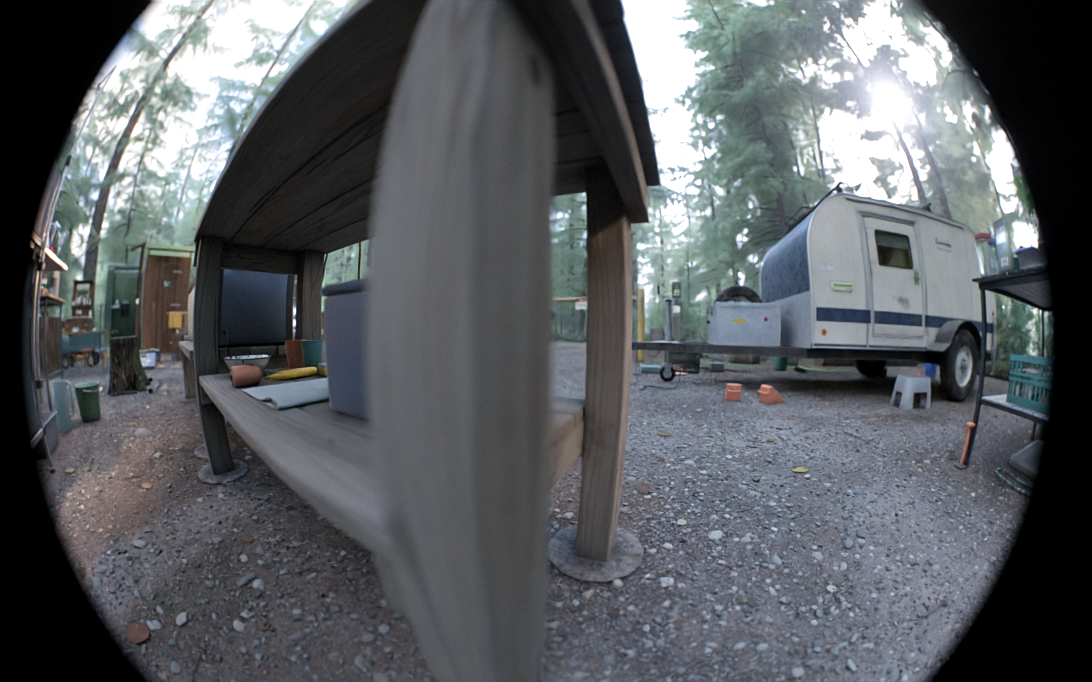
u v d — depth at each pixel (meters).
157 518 0.277
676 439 1.255
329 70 0.208
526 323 0.156
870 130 4.982
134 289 2.877
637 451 1.150
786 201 8.682
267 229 0.656
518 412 0.151
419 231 0.122
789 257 2.043
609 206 0.497
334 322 0.410
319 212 0.624
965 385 0.776
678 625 0.337
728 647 0.262
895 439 0.773
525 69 0.140
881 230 1.309
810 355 1.744
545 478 0.188
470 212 0.112
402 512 0.137
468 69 0.111
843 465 0.731
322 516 0.586
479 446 0.120
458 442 0.118
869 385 1.975
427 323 0.122
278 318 0.998
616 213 0.493
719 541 0.541
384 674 0.231
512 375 0.144
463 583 0.124
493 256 0.125
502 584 0.137
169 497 0.376
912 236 1.147
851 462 0.727
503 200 0.130
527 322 0.157
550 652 0.315
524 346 0.155
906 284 1.237
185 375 1.203
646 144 0.411
